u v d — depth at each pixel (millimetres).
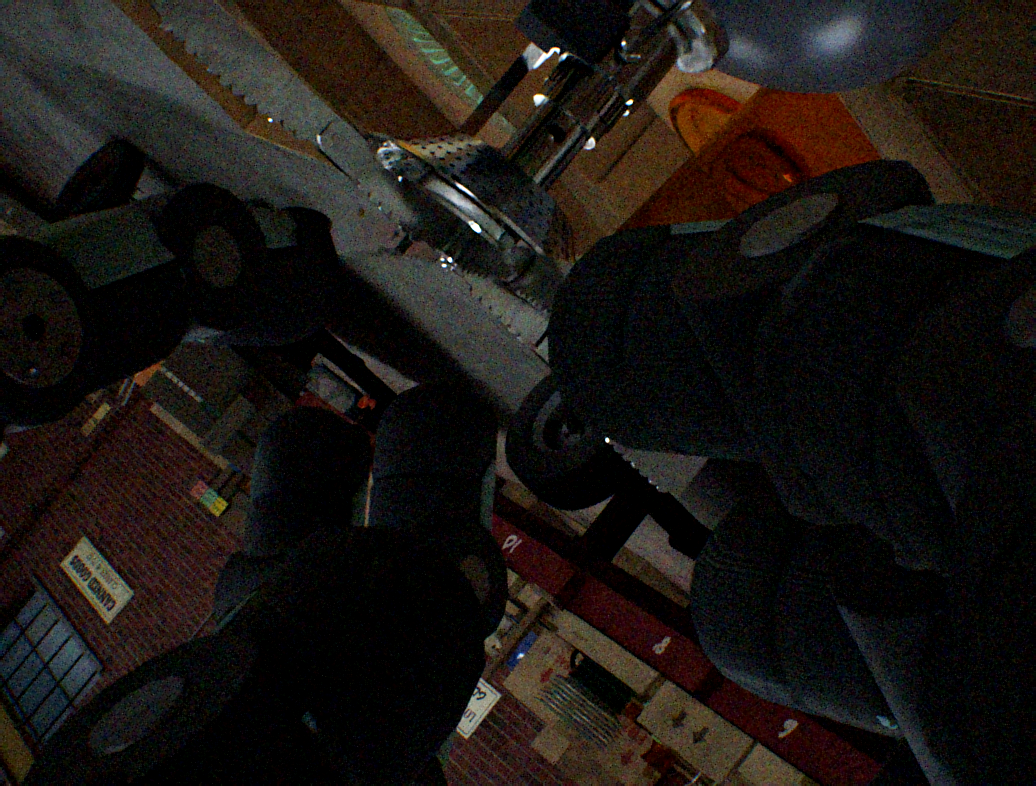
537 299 324
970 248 108
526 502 10912
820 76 384
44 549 16073
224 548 14000
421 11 852
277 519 303
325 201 6787
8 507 16920
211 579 13837
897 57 377
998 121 576
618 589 5289
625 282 145
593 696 4190
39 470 17001
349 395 14207
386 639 156
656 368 139
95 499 16044
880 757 4286
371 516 291
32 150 15496
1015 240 107
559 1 366
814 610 148
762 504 164
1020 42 522
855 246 119
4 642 15789
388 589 159
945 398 90
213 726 139
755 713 3747
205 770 139
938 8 366
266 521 304
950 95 563
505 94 403
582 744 4659
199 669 150
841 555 147
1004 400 87
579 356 149
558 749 5249
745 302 124
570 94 372
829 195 132
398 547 164
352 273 8001
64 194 9784
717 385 135
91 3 6610
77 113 10285
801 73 383
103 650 14218
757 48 377
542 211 357
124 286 249
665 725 3880
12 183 22180
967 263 106
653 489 5537
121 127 9360
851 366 108
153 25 1414
